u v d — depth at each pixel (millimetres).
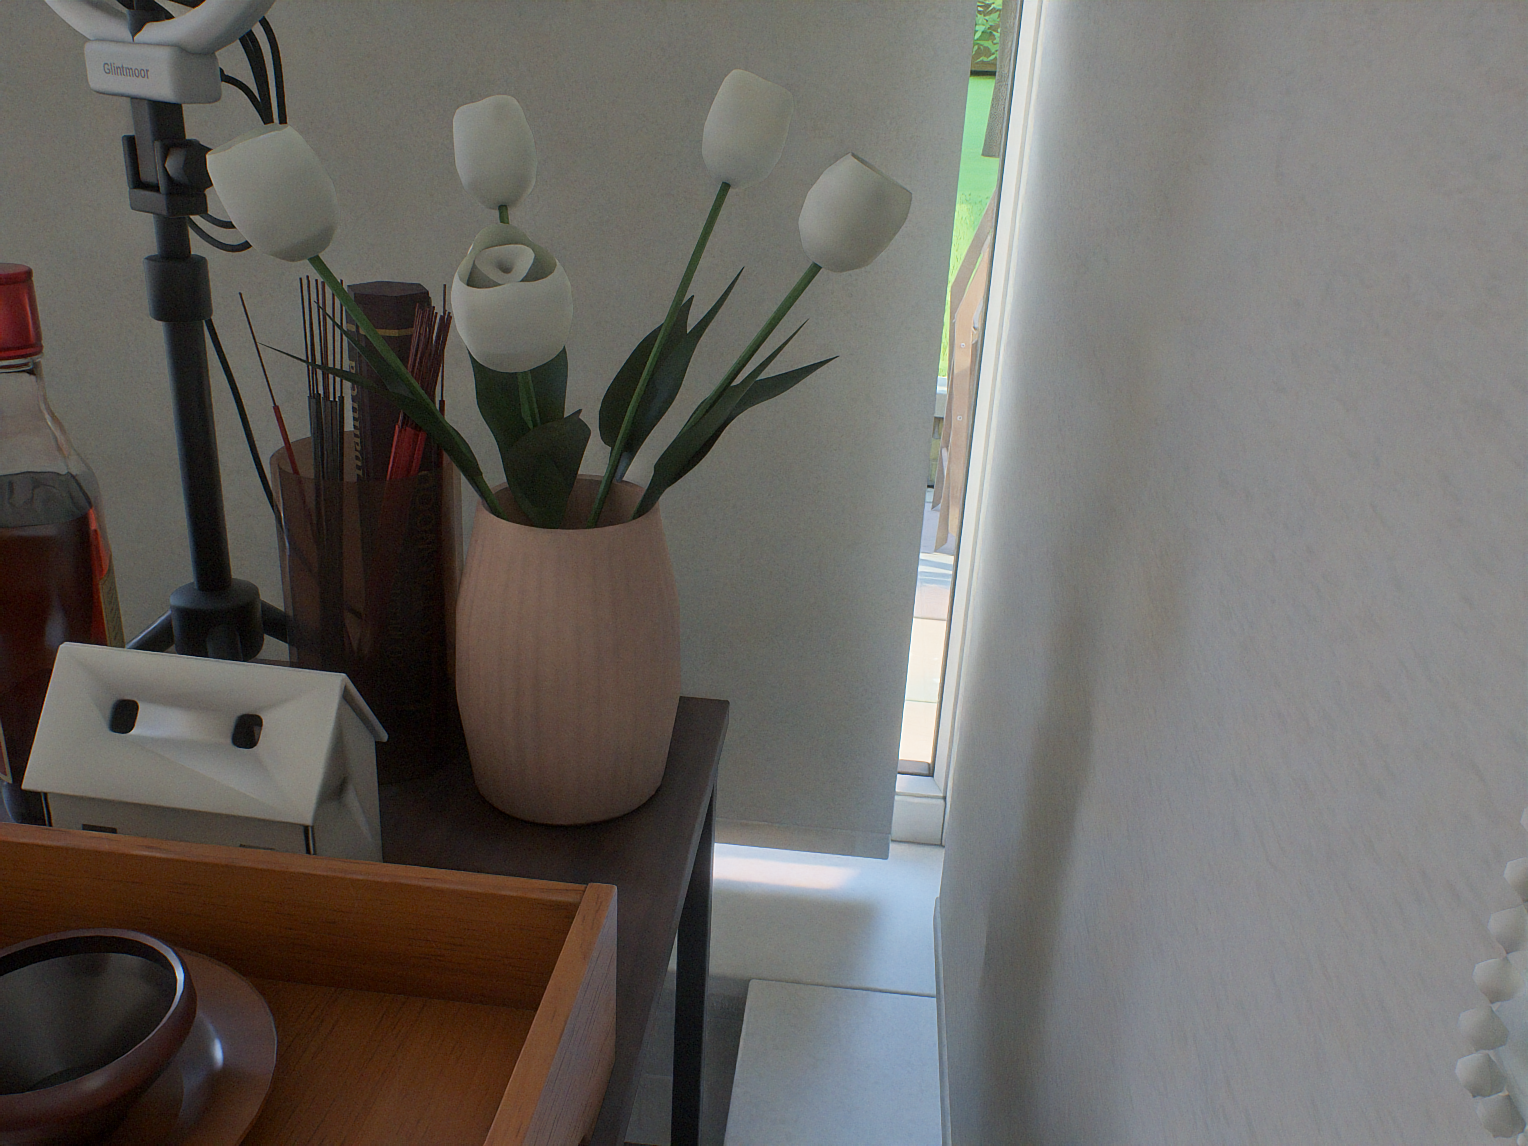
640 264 1068
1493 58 223
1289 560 305
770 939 1174
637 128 1029
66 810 573
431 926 500
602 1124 498
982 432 1171
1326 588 280
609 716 650
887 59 994
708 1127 1233
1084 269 647
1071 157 727
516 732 649
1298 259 317
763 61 1002
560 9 1002
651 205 1050
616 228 1059
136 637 731
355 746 595
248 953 515
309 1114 456
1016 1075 650
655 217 1053
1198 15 446
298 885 500
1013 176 1088
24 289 592
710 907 861
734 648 1189
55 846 505
